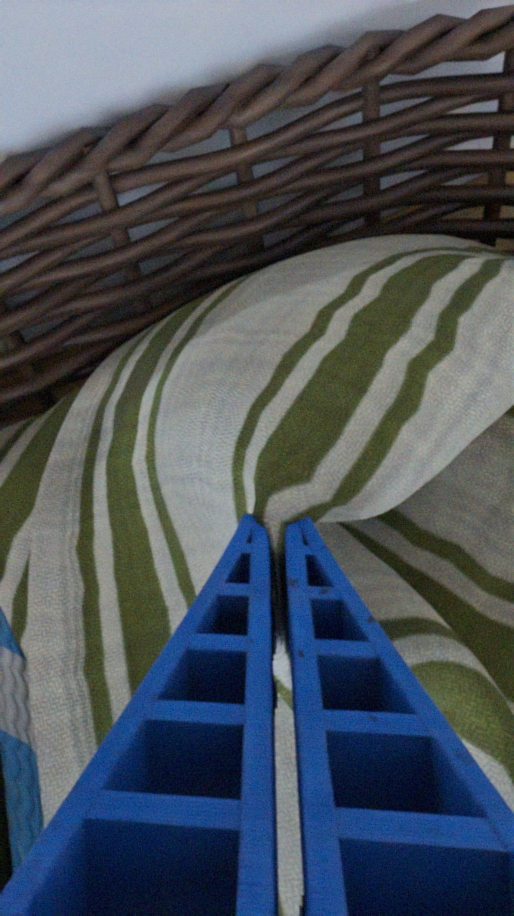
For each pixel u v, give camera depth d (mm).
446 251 172
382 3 199
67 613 147
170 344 169
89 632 144
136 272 193
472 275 145
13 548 158
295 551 101
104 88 184
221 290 182
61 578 152
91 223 180
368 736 66
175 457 143
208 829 56
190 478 137
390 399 125
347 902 55
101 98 185
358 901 54
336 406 124
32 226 177
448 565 139
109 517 157
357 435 120
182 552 146
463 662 108
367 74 183
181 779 68
